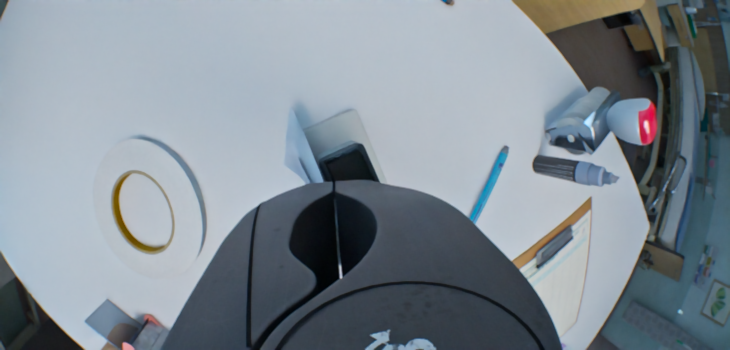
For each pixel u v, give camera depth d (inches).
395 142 9.11
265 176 8.51
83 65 6.27
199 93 7.68
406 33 8.60
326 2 7.95
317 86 8.37
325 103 8.50
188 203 7.69
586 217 11.87
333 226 3.87
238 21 7.53
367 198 3.16
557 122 9.68
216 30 7.43
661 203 36.14
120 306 7.98
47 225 6.56
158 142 7.56
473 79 9.30
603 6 10.28
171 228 8.12
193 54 7.41
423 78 8.95
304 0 7.81
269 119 8.26
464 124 9.49
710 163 23.47
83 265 7.34
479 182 9.98
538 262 11.16
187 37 7.25
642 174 61.79
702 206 37.12
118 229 7.23
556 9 14.42
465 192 9.92
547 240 11.31
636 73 54.03
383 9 8.32
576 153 8.82
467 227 2.24
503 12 9.13
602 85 49.18
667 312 38.50
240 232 2.31
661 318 37.22
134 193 7.65
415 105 9.04
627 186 13.17
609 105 7.56
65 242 6.97
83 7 5.61
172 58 7.26
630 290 66.76
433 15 8.65
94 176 7.13
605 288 14.92
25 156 5.71
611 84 50.23
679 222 28.52
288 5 7.75
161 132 7.59
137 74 7.04
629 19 36.18
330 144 7.85
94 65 6.44
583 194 11.67
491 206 10.28
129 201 7.63
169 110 7.54
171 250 7.77
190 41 7.30
